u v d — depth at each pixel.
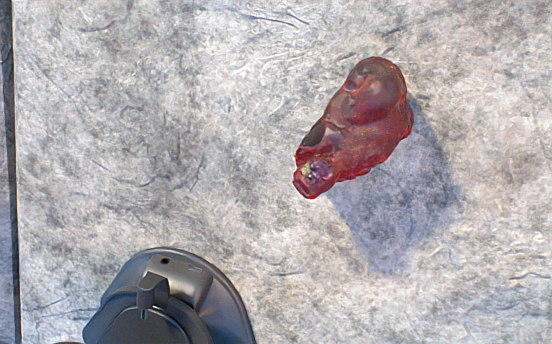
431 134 0.184
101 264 0.270
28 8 0.226
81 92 0.233
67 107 0.239
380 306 0.217
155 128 0.225
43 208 0.271
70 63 0.229
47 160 0.256
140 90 0.221
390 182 0.196
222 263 0.239
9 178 0.284
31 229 0.281
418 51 0.175
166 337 0.220
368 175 0.198
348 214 0.207
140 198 0.244
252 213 0.223
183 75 0.211
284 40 0.190
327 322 0.230
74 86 0.233
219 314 0.237
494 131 0.176
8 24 0.250
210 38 0.200
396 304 0.214
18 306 0.331
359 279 0.216
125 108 0.227
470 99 0.174
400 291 0.211
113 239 0.260
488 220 0.188
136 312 0.221
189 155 0.224
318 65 0.189
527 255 0.188
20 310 0.335
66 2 0.218
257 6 0.189
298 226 0.217
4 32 0.249
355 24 0.179
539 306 0.193
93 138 0.240
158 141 0.228
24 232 0.284
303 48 0.189
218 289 0.237
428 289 0.207
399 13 0.173
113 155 0.240
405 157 0.190
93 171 0.248
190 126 0.219
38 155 0.257
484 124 0.176
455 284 0.202
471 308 0.203
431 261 0.202
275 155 0.209
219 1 0.194
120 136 0.234
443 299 0.206
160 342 0.223
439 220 0.195
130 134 0.232
